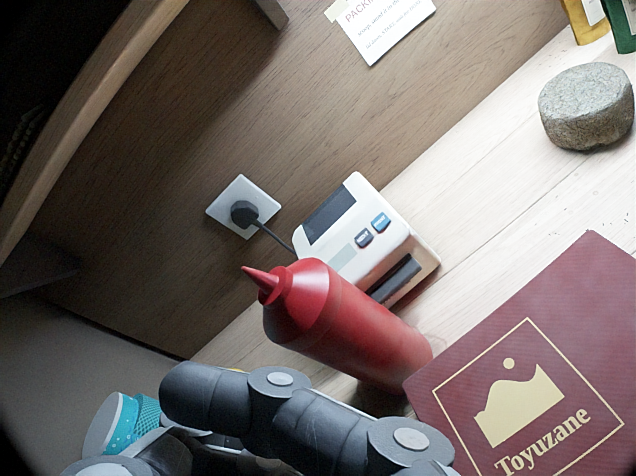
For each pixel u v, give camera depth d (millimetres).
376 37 443
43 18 344
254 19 397
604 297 239
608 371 212
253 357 578
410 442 61
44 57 354
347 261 393
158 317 632
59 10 330
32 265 439
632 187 311
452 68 494
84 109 279
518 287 344
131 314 612
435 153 548
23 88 364
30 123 275
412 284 416
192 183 499
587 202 338
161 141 453
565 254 277
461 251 416
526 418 232
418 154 567
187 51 399
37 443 398
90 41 361
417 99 510
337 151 528
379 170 566
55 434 431
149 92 414
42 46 346
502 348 273
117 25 248
